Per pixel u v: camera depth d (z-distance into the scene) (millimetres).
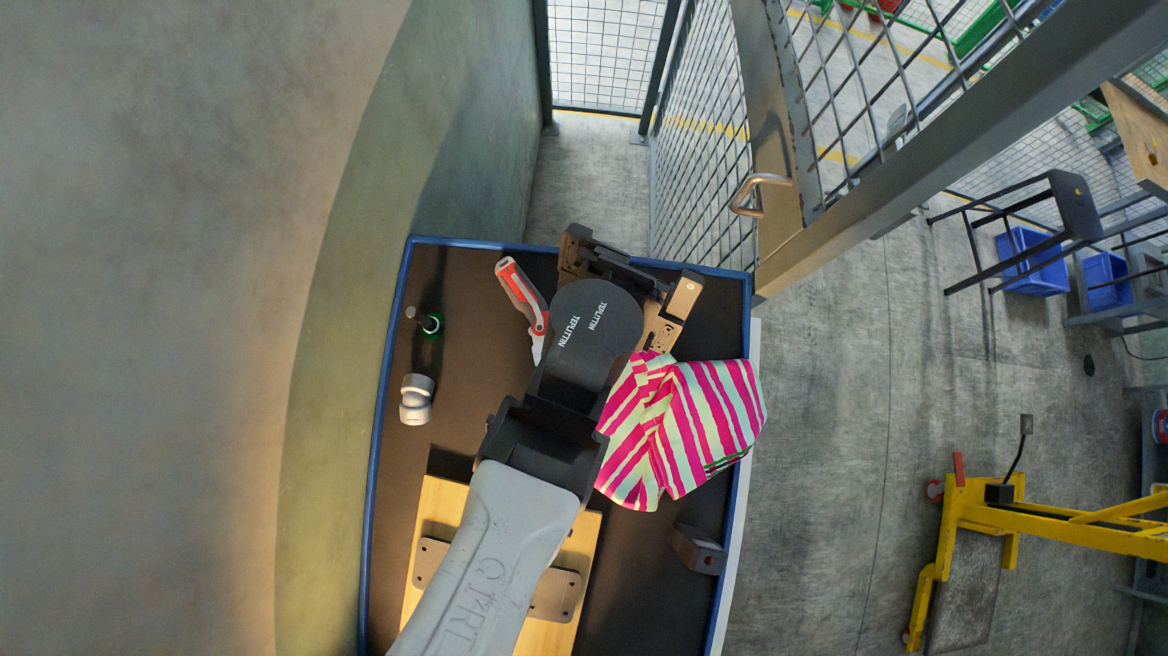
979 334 1509
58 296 123
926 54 1814
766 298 548
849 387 1471
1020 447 1118
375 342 499
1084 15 95
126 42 128
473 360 525
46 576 109
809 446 1433
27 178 99
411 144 513
